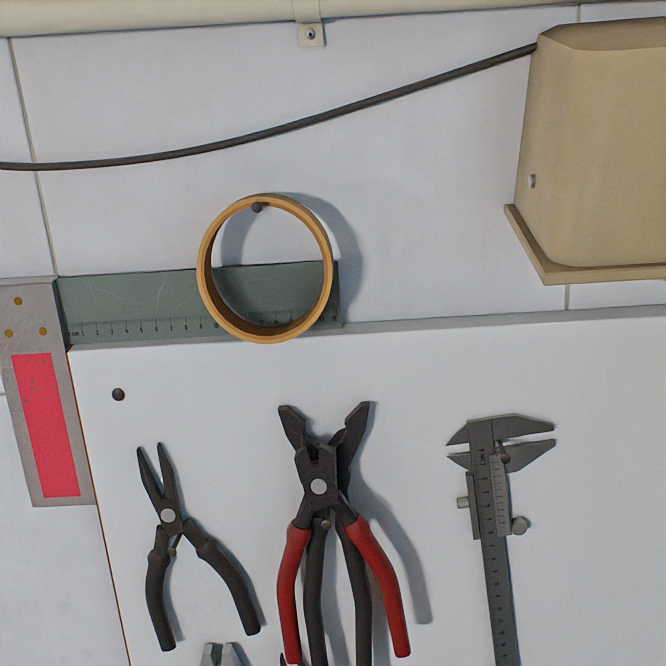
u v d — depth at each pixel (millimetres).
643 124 373
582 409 528
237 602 581
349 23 465
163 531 563
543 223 418
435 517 562
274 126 487
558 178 395
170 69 477
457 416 532
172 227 512
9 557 610
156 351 522
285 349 519
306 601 563
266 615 598
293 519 538
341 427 538
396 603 543
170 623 603
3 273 527
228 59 474
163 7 443
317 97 480
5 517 597
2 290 515
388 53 470
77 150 496
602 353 513
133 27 453
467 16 461
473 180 495
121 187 504
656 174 379
